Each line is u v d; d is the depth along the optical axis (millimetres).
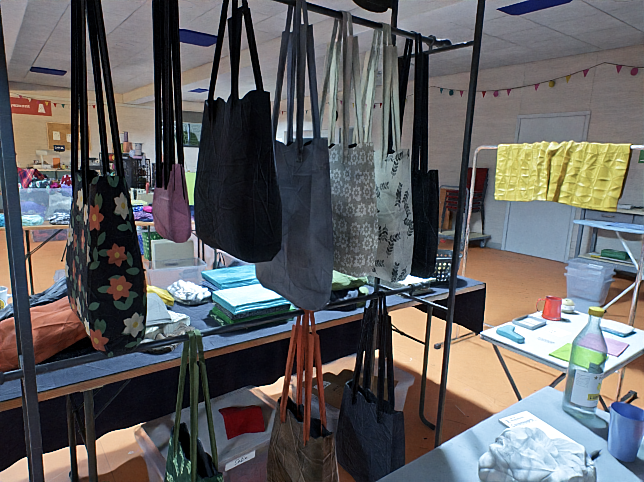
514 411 1212
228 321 1591
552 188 2721
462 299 2494
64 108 11343
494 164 7143
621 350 1929
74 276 805
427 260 1190
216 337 1516
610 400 2674
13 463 1818
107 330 713
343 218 1038
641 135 5528
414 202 1207
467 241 3286
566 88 6179
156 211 883
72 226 847
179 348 1421
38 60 7907
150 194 5102
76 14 703
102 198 690
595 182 2553
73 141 798
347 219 1028
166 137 819
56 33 5969
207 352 1417
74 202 807
